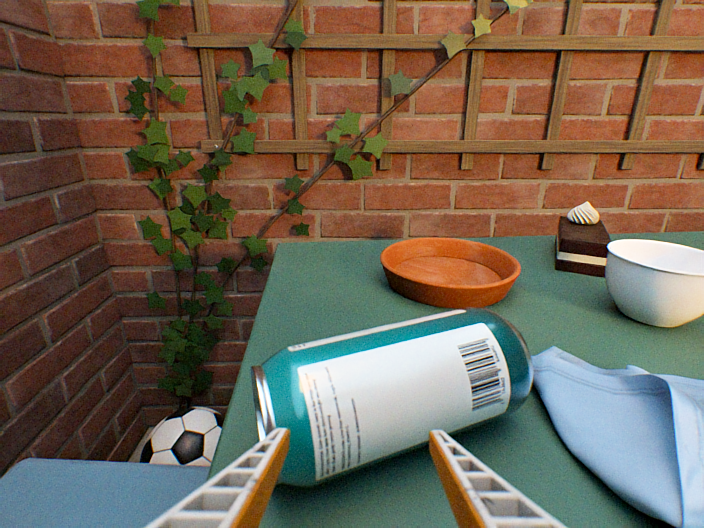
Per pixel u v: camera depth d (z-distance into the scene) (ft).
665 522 0.550
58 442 2.547
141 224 2.957
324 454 0.515
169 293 3.236
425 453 0.663
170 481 1.509
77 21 2.526
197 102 2.720
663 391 0.651
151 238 3.055
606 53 2.669
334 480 0.613
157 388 3.561
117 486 1.488
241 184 2.929
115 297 3.205
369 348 0.600
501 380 0.626
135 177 2.888
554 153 2.855
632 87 2.749
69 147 2.665
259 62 2.527
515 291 1.288
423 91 2.729
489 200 3.017
